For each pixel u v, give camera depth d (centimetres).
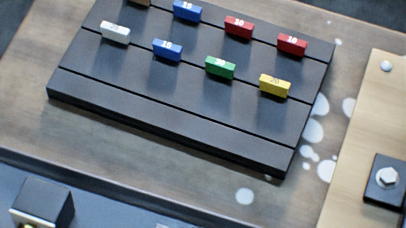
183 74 57.8
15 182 54.7
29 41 60.4
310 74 58.1
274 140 55.5
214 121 56.3
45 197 50.9
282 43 58.2
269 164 54.6
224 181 55.4
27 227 50.5
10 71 59.1
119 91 57.0
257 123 56.1
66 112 57.6
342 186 54.1
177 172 55.6
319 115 58.0
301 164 56.1
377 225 52.8
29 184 51.3
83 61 58.1
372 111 56.9
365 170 54.7
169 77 57.7
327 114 58.1
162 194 54.8
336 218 52.9
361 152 55.3
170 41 59.1
